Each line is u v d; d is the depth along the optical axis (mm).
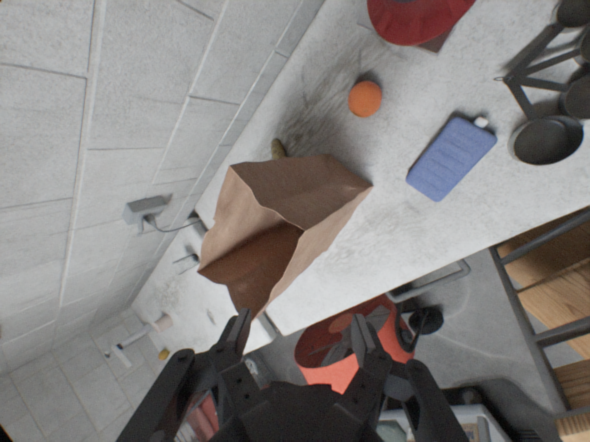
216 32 548
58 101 472
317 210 367
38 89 438
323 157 601
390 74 517
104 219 865
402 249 610
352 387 110
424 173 505
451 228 539
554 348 1240
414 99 507
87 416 1724
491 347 1389
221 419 115
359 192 529
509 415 1448
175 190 999
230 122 858
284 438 92
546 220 458
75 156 589
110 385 1868
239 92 754
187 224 1081
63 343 1837
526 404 1383
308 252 415
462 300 1395
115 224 933
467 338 1442
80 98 490
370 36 516
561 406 490
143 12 437
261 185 366
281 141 704
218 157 994
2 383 1574
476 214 508
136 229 1067
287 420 99
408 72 499
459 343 1475
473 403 1421
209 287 1134
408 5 400
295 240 657
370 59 528
